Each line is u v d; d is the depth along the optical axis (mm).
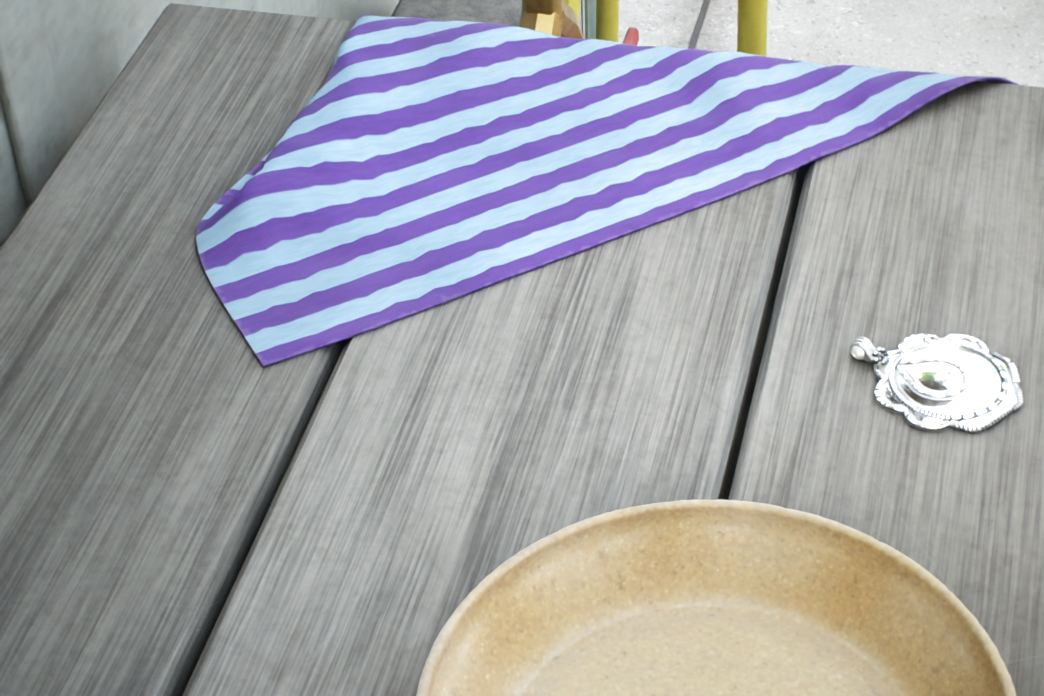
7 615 585
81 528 610
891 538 594
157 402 650
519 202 718
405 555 596
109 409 648
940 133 741
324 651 570
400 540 601
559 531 566
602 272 690
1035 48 2348
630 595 571
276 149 733
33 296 692
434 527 604
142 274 698
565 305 678
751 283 682
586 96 765
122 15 849
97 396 653
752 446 625
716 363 653
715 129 746
